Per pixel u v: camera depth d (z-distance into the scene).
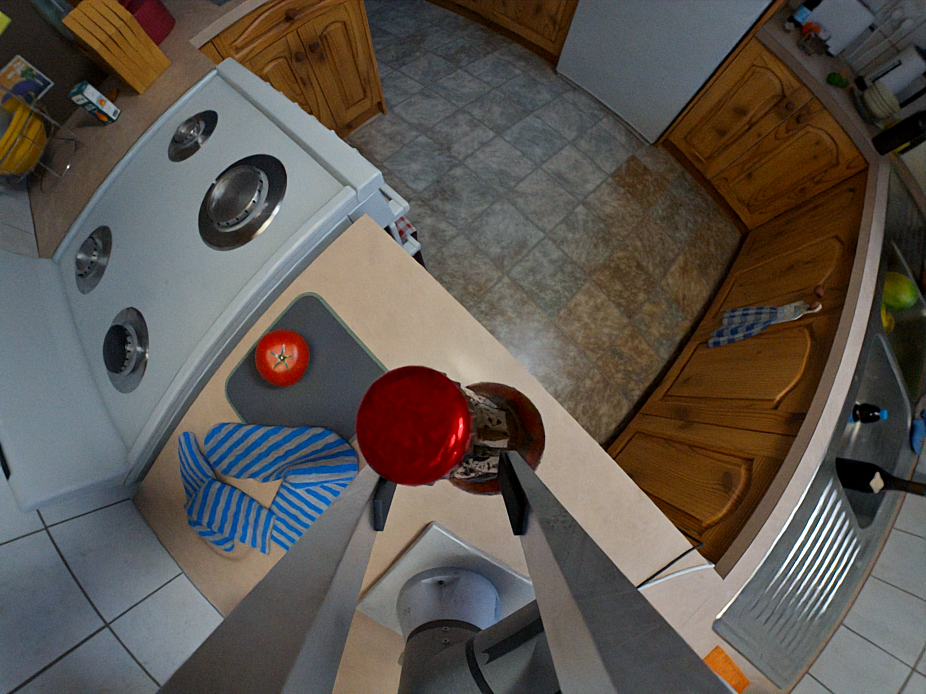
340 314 0.382
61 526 0.202
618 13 0.853
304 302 0.379
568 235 1.332
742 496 0.474
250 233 0.369
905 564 0.286
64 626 0.138
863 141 0.510
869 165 0.531
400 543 0.353
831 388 0.393
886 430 0.448
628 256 1.332
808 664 0.315
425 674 0.178
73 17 0.225
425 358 0.379
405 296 0.386
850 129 0.525
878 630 0.256
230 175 0.366
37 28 0.246
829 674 0.273
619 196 1.365
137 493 0.340
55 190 0.398
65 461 0.228
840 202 0.635
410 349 0.379
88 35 0.256
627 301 1.308
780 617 0.337
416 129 1.376
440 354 0.380
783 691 0.307
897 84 0.429
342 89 1.063
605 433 1.246
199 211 0.372
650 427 0.992
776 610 0.339
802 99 0.607
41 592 0.140
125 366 0.331
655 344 1.292
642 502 0.365
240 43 0.585
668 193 1.382
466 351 0.381
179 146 0.389
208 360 0.362
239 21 0.523
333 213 0.369
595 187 1.366
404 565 0.335
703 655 0.329
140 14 0.360
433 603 0.277
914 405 0.397
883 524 0.357
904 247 0.457
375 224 0.395
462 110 1.397
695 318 1.312
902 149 0.499
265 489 0.355
